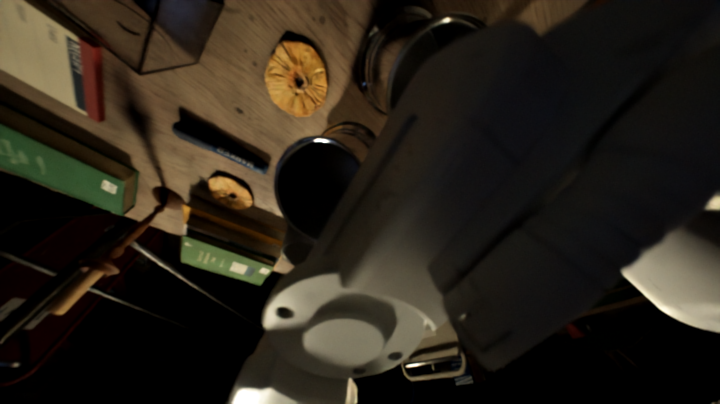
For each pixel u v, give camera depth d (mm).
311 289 52
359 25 181
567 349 3931
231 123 239
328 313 55
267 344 105
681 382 2710
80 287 198
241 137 253
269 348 70
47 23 154
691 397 2683
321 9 171
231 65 196
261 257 362
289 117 239
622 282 1199
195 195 318
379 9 173
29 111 209
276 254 377
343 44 191
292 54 190
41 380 947
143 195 311
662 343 2981
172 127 220
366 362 64
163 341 4790
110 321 1291
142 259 1376
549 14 177
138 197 314
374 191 62
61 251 939
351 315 54
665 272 174
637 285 202
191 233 300
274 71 199
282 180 144
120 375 4028
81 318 875
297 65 197
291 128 249
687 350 2779
